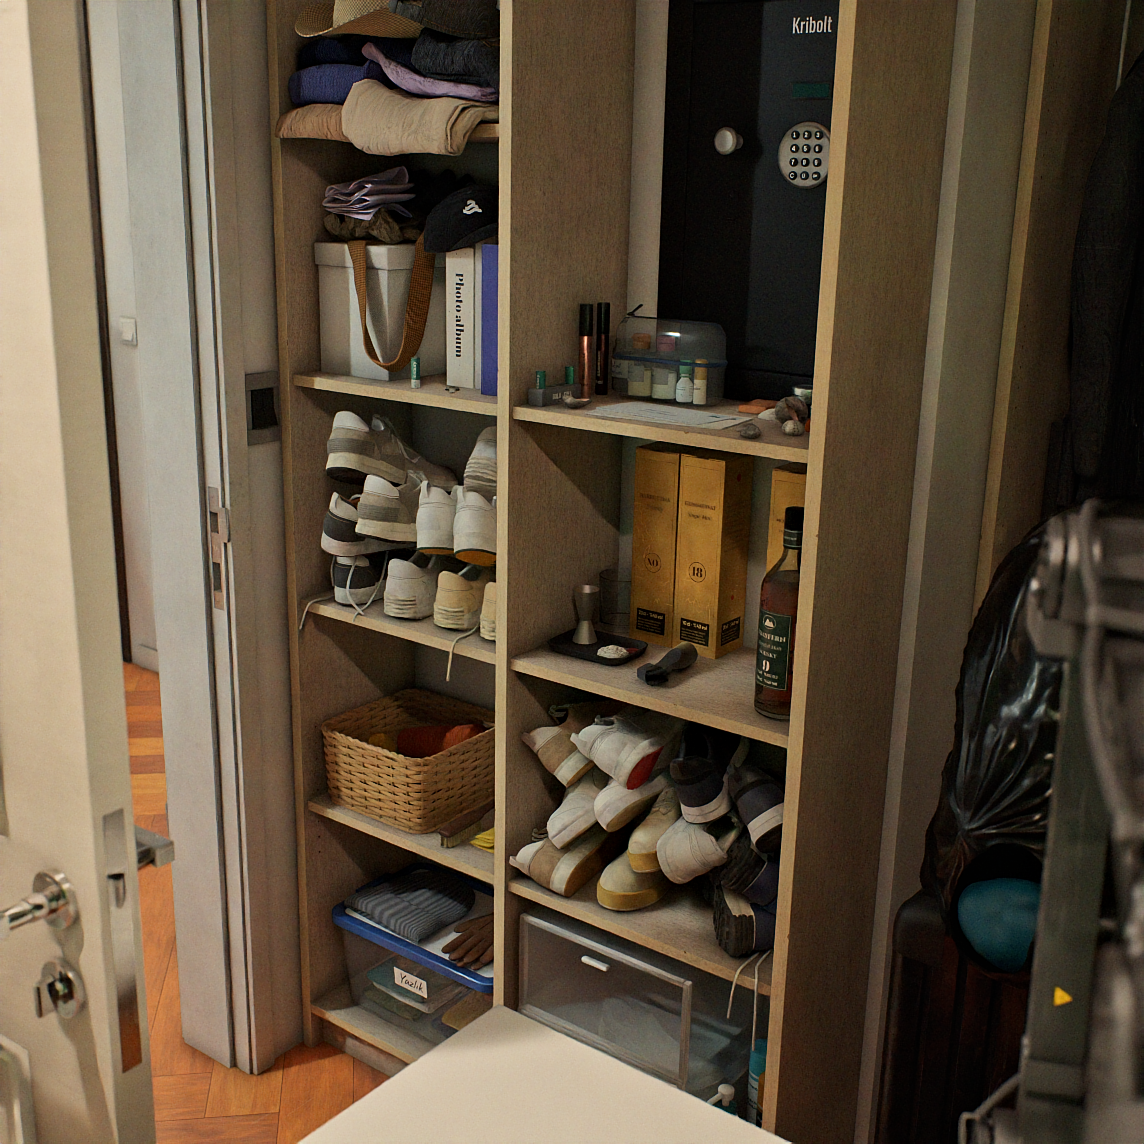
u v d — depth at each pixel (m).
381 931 2.546
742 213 2.086
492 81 1.970
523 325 2.048
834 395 1.752
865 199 1.722
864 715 2.025
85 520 1.047
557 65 2.003
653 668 2.067
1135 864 0.505
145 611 4.656
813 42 1.963
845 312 1.734
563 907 2.215
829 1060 2.166
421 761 2.383
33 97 0.952
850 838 2.068
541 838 2.315
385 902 2.589
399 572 2.315
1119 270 2.042
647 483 2.195
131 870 1.144
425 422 2.579
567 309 2.127
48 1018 1.209
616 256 2.206
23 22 0.941
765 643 1.917
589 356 2.144
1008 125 1.998
